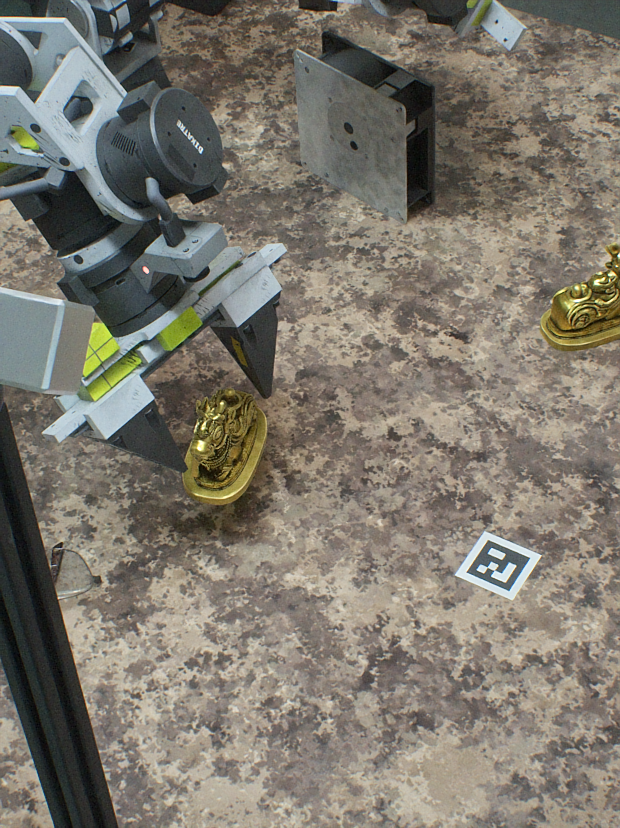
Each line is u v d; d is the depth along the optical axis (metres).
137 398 1.069
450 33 1.588
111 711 1.095
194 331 1.105
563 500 1.196
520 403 1.261
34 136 0.978
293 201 1.433
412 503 1.201
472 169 1.450
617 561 1.157
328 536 1.185
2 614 0.622
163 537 1.191
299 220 1.416
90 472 1.236
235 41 1.596
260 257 1.107
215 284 1.097
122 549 1.186
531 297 1.339
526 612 1.132
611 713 1.075
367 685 1.099
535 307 1.331
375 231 1.402
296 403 1.273
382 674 1.104
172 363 1.309
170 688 1.105
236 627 1.135
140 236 1.054
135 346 1.075
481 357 1.296
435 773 1.052
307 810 1.039
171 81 1.558
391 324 1.326
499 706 1.083
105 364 1.056
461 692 1.091
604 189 1.423
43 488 1.228
